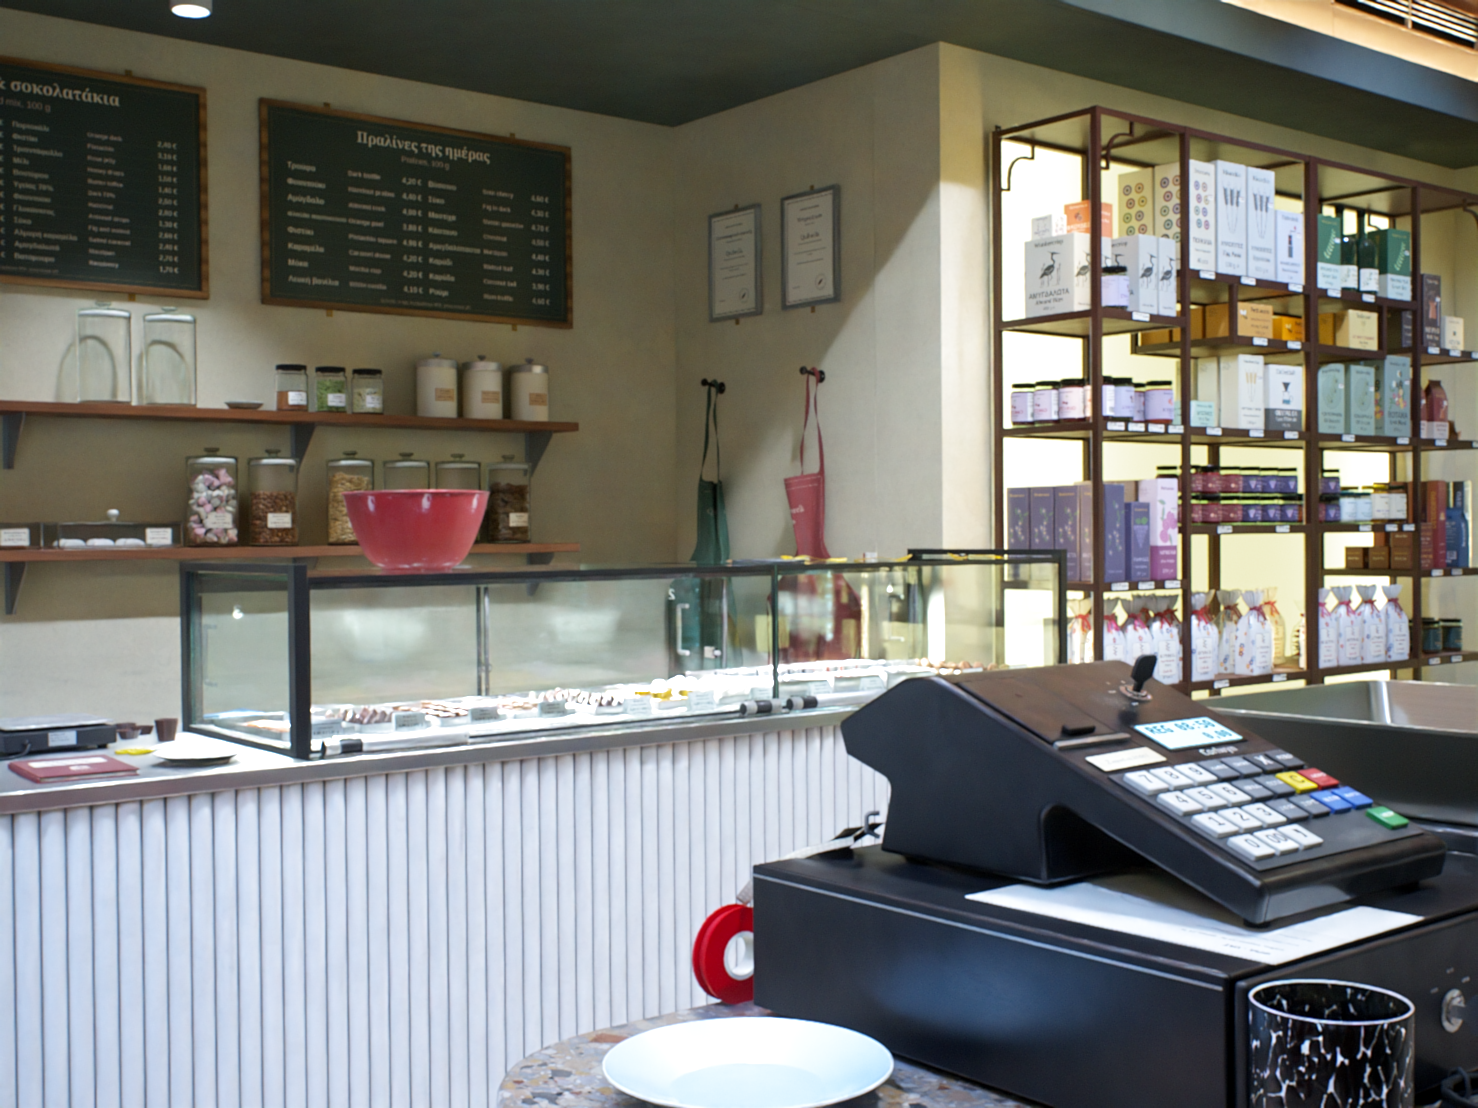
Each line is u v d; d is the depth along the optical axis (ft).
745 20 13.542
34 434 13.227
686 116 16.659
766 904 3.609
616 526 16.711
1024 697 3.557
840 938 3.426
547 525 16.205
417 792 9.381
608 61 14.688
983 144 14.527
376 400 14.534
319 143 14.671
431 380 14.947
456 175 15.518
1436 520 17.253
